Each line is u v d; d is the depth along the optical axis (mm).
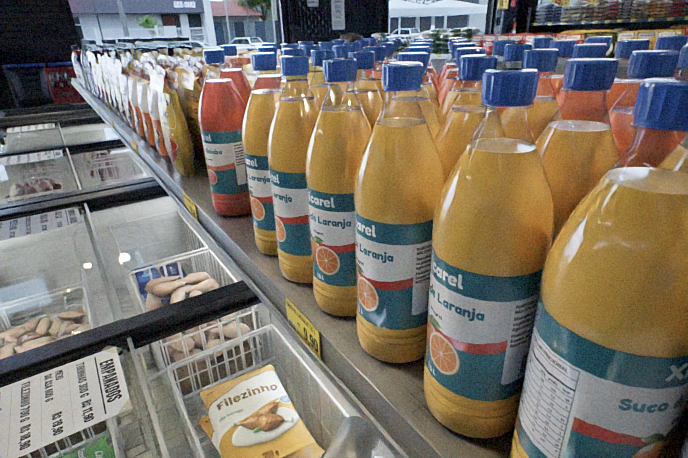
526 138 465
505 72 274
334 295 518
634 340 225
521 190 286
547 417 279
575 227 244
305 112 519
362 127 453
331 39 11009
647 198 215
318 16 10619
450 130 429
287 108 519
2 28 7607
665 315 216
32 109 4127
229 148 775
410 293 417
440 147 437
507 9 14015
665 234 212
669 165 288
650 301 216
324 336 494
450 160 428
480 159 294
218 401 997
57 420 799
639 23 6085
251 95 602
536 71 276
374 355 460
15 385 883
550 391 271
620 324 225
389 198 377
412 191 374
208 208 877
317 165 459
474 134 417
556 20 6644
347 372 465
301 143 520
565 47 615
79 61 2818
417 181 373
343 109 459
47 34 7952
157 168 1165
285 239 580
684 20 5676
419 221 386
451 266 317
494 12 13747
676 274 212
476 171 295
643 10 5737
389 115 503
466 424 364
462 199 300
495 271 300
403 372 446
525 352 339
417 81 363
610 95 566
